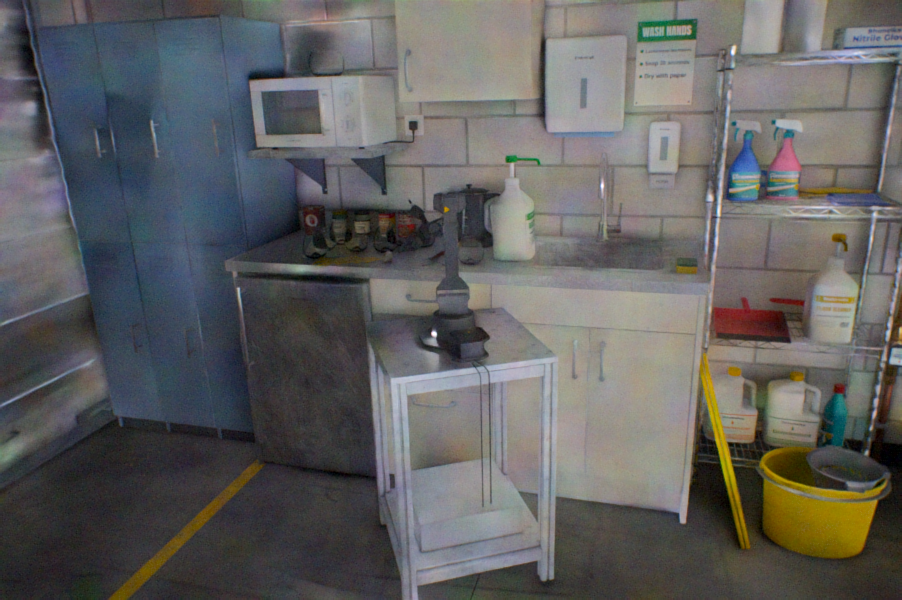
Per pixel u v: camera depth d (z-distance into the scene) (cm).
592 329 227.5
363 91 249.5
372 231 301.7
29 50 281.3
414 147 287.1
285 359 261.7
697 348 219.5
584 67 246.5
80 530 246.3
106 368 312.3
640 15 247.9
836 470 230.5
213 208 270.0
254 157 265.0
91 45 263.1
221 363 292.6
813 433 251.7
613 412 234.5
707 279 234.6
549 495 202.8
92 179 282.2
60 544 238.9
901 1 225.0
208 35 248.1
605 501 253.0
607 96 247.3
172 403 307.4
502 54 236.8
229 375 293.3
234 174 262.6
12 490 273.1
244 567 224.4
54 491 271.5
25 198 281.8
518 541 210.0
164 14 301.4
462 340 188.0
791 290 262.2
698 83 249.4
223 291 280.8
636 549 227.3
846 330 228.3
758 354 273.0
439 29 240.3
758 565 218.0
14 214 276.7
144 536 241.8
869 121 237.9
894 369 252.6
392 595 209.9
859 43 203.5
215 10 293.5
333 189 303.6
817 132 243.4
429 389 181.4
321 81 249.4
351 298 245.3
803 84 240.1
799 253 257.3
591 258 266.3
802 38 208.9
